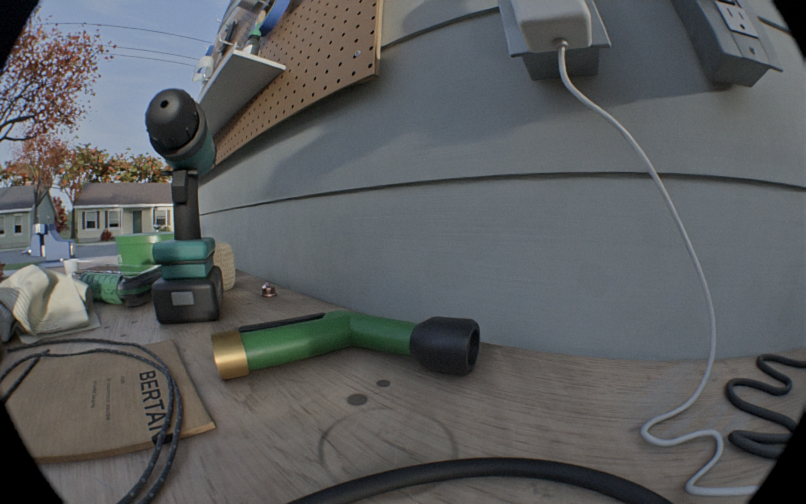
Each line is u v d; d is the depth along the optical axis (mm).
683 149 114
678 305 123
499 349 191
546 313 187
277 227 414
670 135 120
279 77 365
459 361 142
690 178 117
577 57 130
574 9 82
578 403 109
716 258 103
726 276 96
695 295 114
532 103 184
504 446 89
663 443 51
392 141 265
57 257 290
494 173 206
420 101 245
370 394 138
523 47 133
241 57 292
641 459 53
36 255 215
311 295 359
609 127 150
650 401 87
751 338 69
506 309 207
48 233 260
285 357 154
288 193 381
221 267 327
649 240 140
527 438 92
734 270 91
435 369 153
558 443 83
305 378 149
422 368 169
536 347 190
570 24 90
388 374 162
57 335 80
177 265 208
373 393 139
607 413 93
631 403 93
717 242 103
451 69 224
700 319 109
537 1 92
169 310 188
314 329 174
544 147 181
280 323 191
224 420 93
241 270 522
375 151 279
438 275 244
